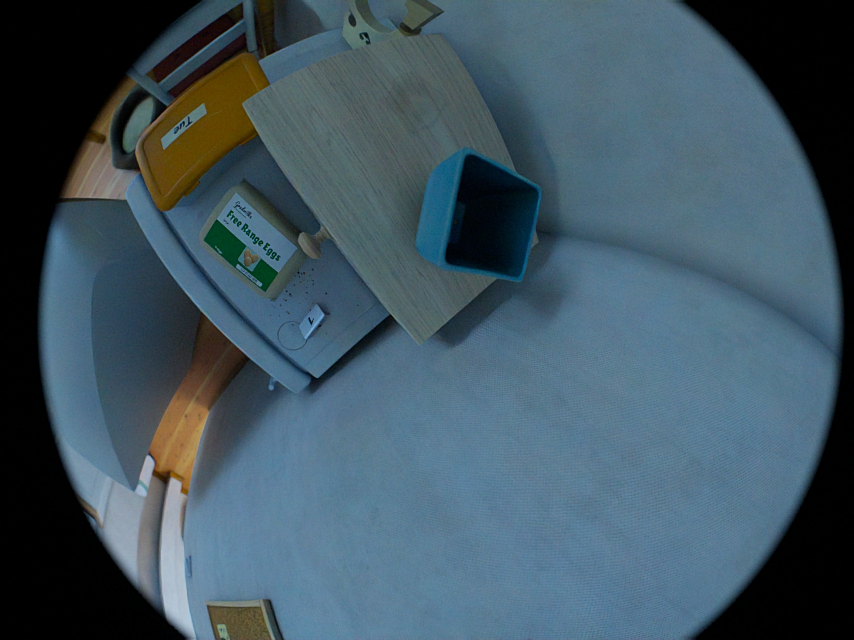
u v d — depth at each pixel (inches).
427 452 8.85
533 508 5.50
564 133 8.77
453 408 9.89
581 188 10.84
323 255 12.62
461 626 2.85
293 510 8.77
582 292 10.71
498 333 11.74
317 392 15.94
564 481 5.66
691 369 5.15
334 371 16.80
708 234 5.31
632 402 6.08
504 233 7.87
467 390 10.23
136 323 8.67
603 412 6.52
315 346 14.47
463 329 13.24
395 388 12.46
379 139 6.35
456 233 9.28
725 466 2.23
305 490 9.63
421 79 5.70
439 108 6.67
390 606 3.94
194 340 29.51
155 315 12.49
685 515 2.35
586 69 4.55
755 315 3.48
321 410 14.15
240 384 29.86
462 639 2.35
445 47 5.10
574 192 11.49
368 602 4.15
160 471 24.61
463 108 7.05
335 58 3.83
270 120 4.12
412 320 10.10
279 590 4.42
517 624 2.41
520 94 8.43
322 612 3.59
